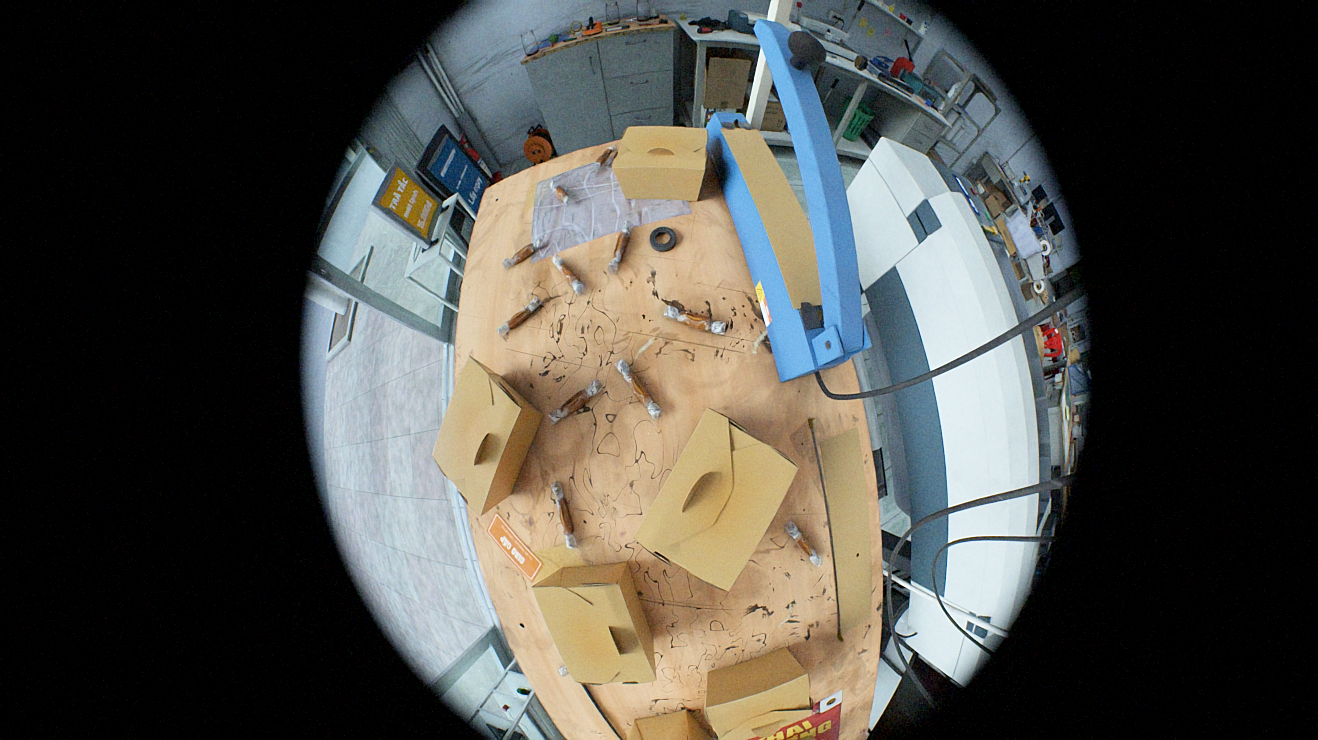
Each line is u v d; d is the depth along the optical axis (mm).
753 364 299
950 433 278
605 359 289
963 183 311
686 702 187
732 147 298
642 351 294
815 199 186
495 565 217
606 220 333
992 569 144
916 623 272
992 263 197
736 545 196
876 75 850
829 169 171
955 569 219
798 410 291
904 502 651
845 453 282
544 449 261
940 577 249
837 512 264
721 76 965
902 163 269
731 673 194
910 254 318
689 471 208
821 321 244
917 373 350
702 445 214
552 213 333
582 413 274
